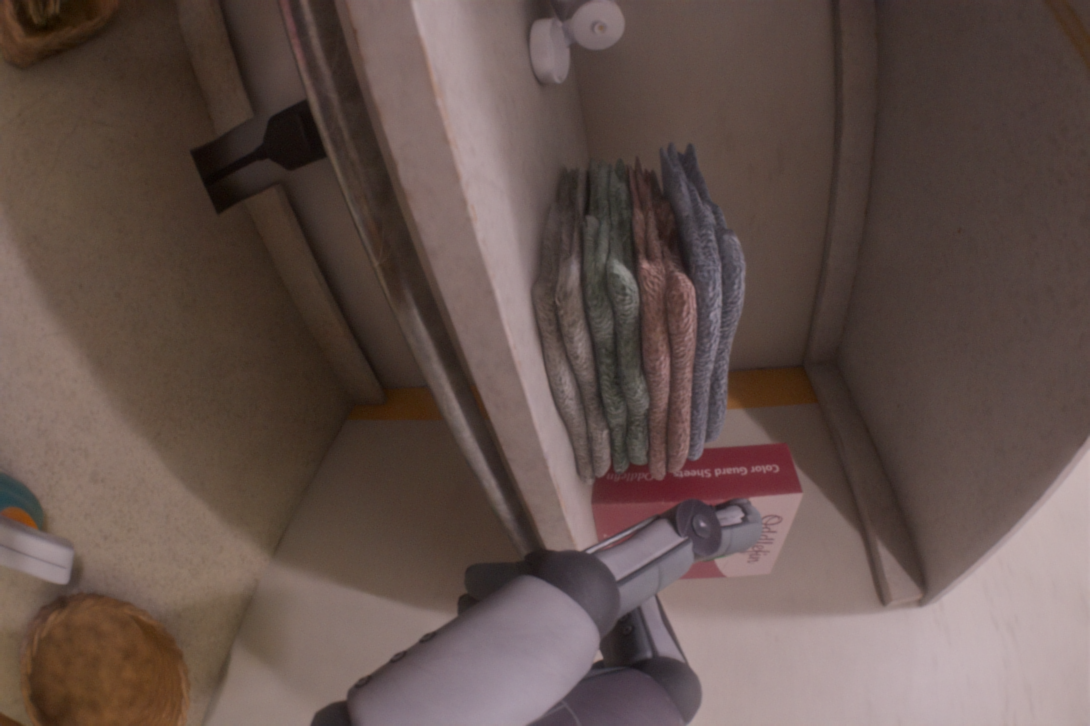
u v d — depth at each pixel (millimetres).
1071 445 134
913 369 350
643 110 415
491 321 133
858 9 271
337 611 430
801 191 438
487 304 129
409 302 212
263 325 536
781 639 323
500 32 139
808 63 341
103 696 188
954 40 178
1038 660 171
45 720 102
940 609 277
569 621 68
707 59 365
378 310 651
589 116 429
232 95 388
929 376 321
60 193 223
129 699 217
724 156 432
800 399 551
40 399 215
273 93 431
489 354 142
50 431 223
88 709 162
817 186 429
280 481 543
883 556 333
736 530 108
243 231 493
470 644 59
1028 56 111
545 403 176
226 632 388
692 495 274
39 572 101
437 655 57
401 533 512
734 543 108
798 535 403
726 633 344
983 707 176
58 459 228
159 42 294
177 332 393
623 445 225
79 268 260
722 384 195
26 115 157
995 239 206
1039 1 77
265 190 478
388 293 209
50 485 214
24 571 92
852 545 372
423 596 437
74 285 255
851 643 294
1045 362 164
